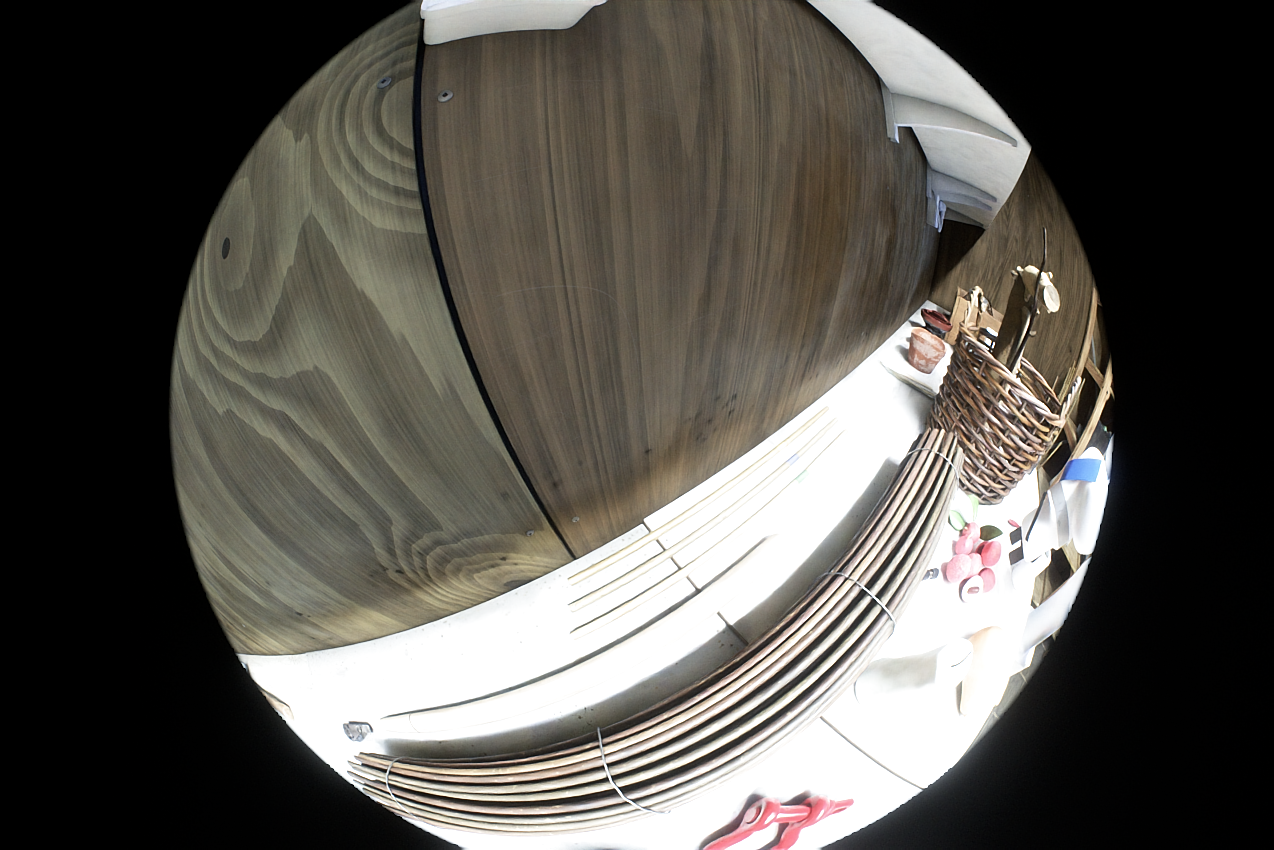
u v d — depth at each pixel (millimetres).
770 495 322
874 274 365
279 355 60
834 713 119
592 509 254
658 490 299
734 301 214
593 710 161
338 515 113
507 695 151
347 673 112
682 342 207
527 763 80
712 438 304
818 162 174
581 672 173
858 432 383
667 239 155
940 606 156
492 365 140
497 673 180
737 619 218
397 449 127
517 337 140
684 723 104
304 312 64
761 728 91
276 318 52
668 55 75
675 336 200
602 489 246
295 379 71
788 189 177
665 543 289
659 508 324
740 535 282
